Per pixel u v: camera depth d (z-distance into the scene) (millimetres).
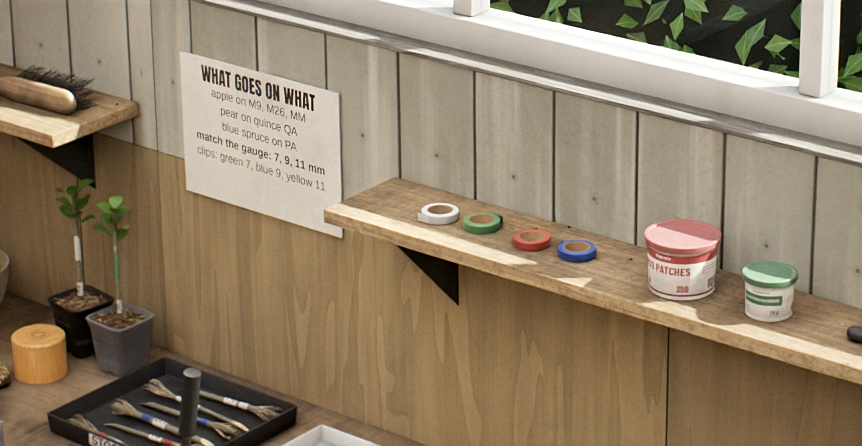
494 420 3807
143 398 4026
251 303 4065
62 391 4053
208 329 4145
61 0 4155
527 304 3706
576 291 3412
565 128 3576
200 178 4051
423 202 3692
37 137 3966
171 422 3947
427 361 3859
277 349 4056
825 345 3231
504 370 3768
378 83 3770
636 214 3542
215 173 4027
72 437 3880
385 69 3754
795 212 3376
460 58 3680
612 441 3675
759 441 3512
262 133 3938
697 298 3367
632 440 3652
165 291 4185
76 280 4319
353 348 3950
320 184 3890
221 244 4071
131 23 4066
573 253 3482
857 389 3389
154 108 4086
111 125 4050
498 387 3784
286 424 3932
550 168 3612
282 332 4038
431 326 3835
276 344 4054
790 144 3351
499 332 3754
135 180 4158
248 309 4073
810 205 3358
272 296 4030
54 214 4309
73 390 4057
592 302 3400
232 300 4090
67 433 3884
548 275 3441
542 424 3750
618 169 3538
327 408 4021
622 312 3373
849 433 3415
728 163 3421
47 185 4300
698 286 3361
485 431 3824
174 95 4047
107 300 4190
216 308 4119
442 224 3610
